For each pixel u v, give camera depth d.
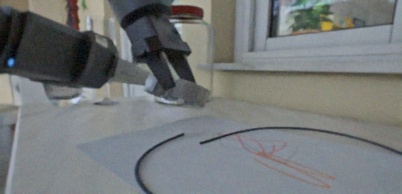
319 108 0.419
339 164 0.197
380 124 0.338
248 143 0.250
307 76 0.430
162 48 0.309
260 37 0.649
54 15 2.764
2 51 0.155
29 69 0.159
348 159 0.208
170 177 0.172
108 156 0.212
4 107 1.386
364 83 0.358
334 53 0.474
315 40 0.527
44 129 0.300
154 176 0.174
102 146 0.238
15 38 0.157
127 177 0.172
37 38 0.159
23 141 0.253
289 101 0.466
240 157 0.211
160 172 0.180
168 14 0.374
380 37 0.431
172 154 0.218
